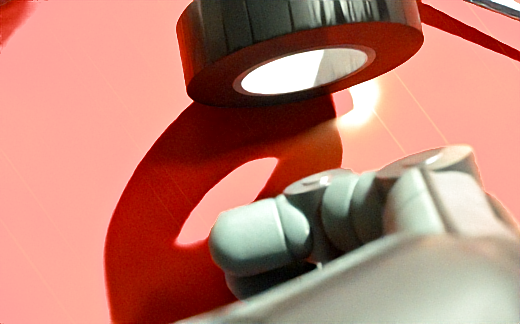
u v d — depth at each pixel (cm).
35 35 18.4
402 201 6.9
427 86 19.7
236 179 18.4
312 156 18.8
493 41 20.2
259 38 12.2
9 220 17.5
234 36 12.5
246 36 12.3
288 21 12.0
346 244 9.5
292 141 18.8
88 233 17.7
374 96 19.4
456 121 19.6
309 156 18.8
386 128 19.3
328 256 10.0
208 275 17.9
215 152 18.5
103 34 18.6
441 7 20.2
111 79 18.4
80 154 18.0
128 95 18.4
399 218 6.5
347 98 19.3
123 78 18.5
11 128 17.9
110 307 17.4
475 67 20.0
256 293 12.0
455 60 19.9
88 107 18.2
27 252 17.4
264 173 18.6
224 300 17.8
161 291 17.7
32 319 17.1
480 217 5.9
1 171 17.6
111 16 18.7
